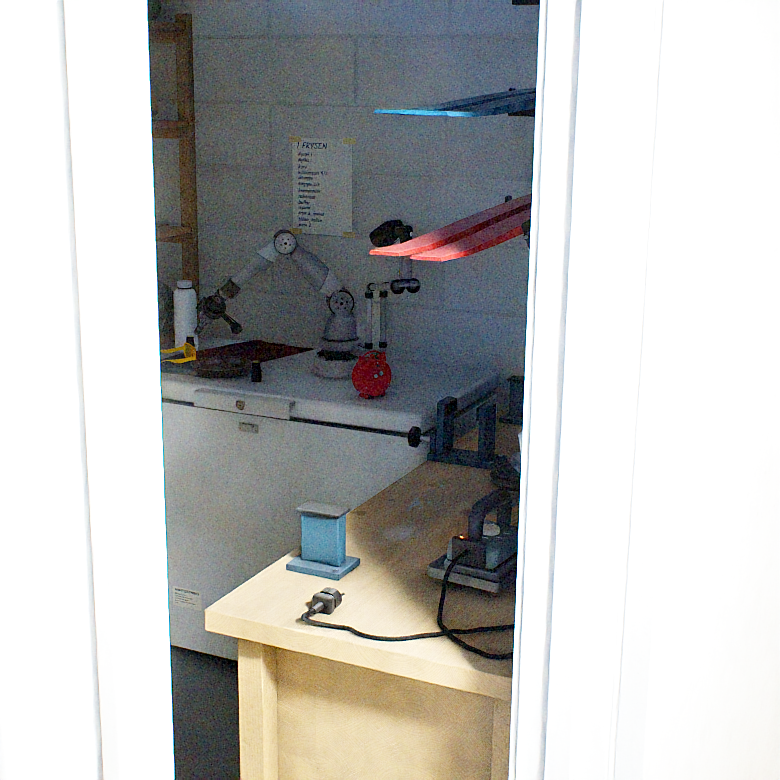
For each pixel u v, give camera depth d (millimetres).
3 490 455
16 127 463
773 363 1653
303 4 3694
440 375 3508
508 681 1670
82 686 540
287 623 1828
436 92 3572
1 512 453
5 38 452
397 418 3118
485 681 1686
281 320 3972
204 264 4054
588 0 1330
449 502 2362
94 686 548
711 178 1388
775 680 1891
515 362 3650
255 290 3990
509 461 2621
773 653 1861
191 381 3406
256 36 3786
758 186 1507
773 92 1497
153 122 3746
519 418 2912
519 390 2907
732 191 1444
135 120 508
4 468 478
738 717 1775
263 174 3882
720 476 1561
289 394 3277
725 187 1425
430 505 2344
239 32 3808
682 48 1307
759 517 1708
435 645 1763
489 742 1791
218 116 3907
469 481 2487
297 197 3844
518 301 3604
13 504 486
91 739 551
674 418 1413
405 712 1844
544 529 1503
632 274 1386
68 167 492
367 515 2286
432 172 3632
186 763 3065
